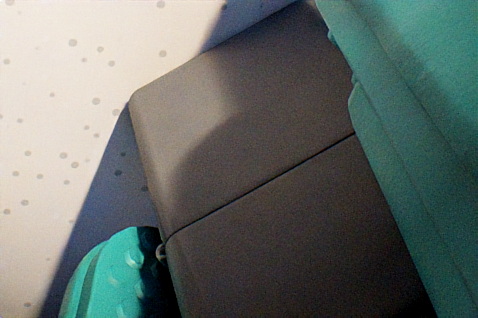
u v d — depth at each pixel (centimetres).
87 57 9.5
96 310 6.2
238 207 6.6
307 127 7.1
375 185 5.9
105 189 10.6
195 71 9.4
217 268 6.0
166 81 9.5
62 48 9.4
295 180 6.5
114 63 9.6
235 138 7.6
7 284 11.0
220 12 9.7
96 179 10.5
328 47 8.2
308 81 7.8
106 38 9.4
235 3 9.6
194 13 9.6
